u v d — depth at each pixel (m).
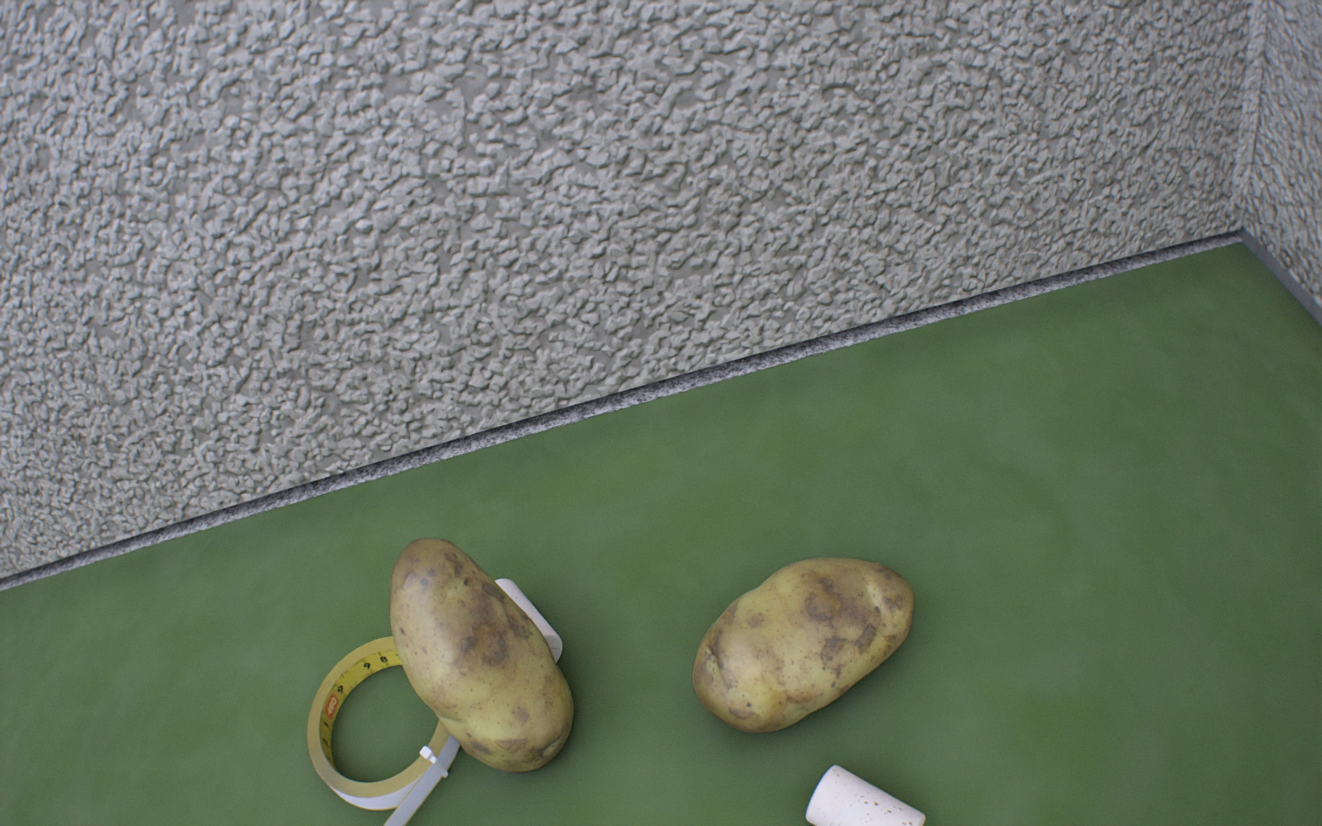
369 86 0.362
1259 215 0.454
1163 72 0.397
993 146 0.424
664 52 0.375
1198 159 0.439
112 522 0.496
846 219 0.444
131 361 0.425
